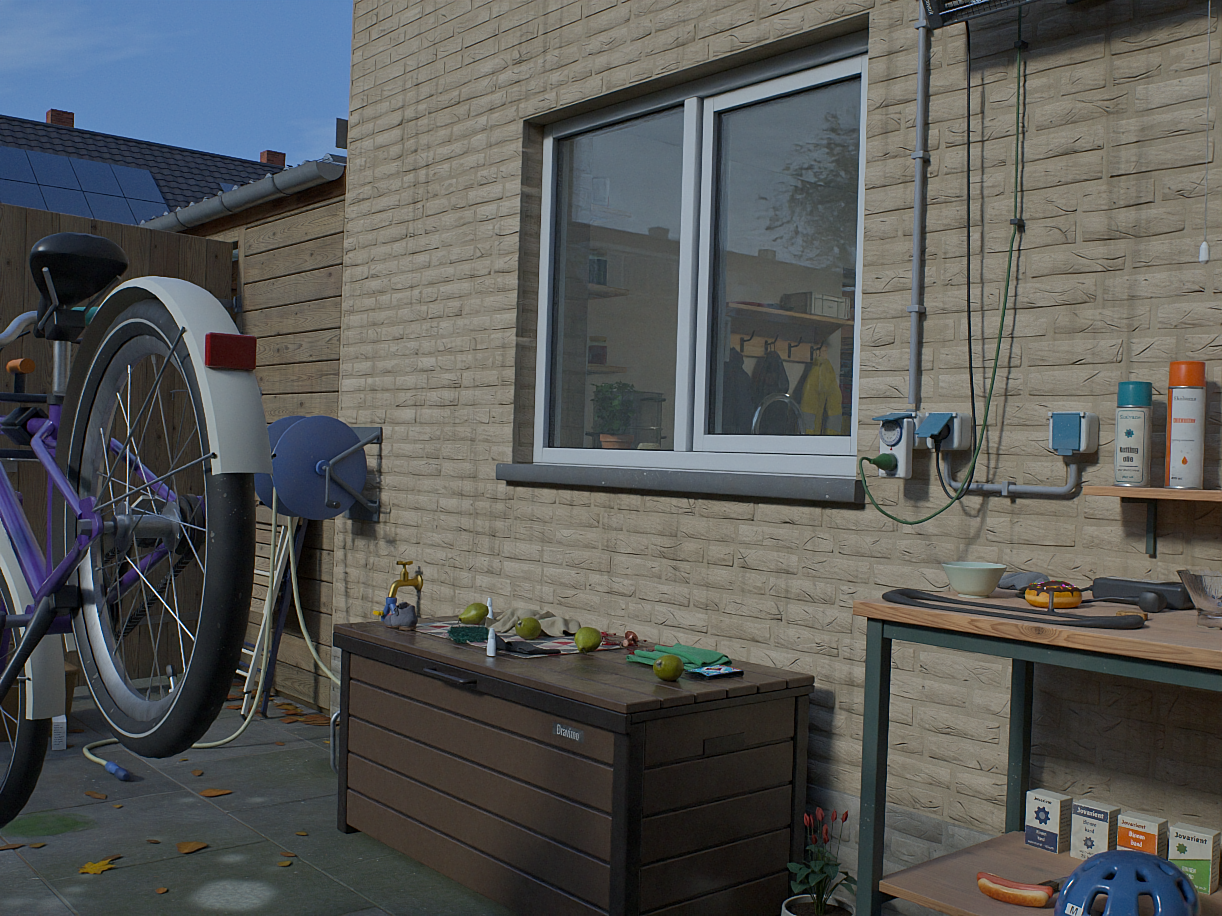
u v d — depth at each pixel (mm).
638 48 3498
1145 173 2348
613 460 3676
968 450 2640
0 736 4261
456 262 4208
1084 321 2440
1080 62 2454
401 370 4472
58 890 2888
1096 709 2404
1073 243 2462
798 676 2840
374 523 4603
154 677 5551
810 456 3090
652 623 3407
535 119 3915
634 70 3508
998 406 2588
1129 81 2374
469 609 3484
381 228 4610
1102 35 2416
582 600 3644
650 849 2548
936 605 2060
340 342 4841
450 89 4260
